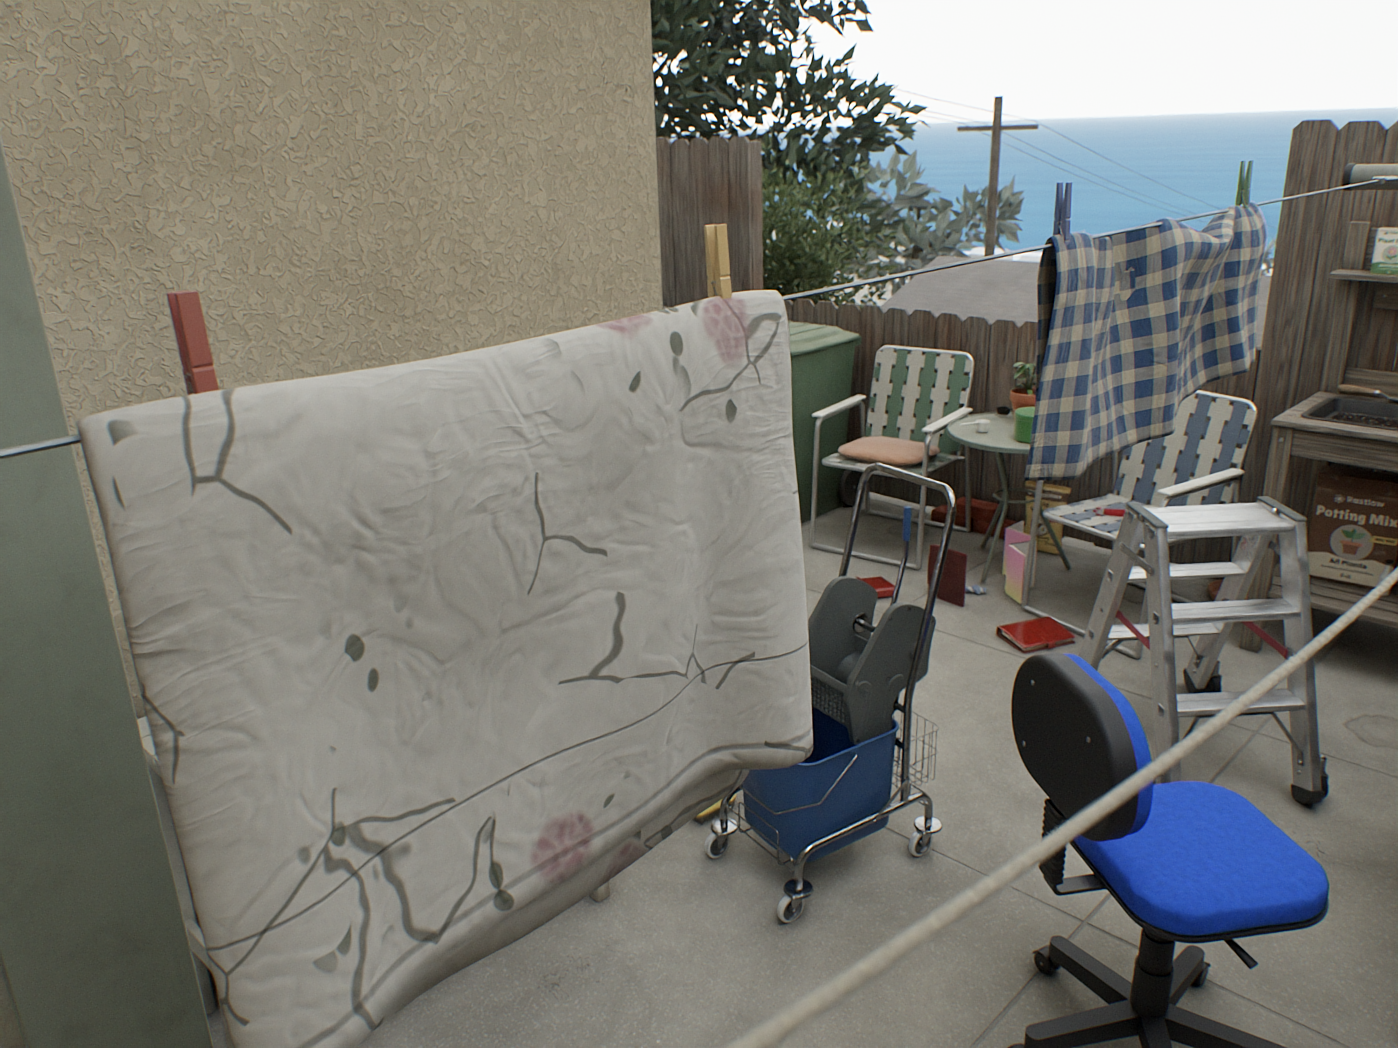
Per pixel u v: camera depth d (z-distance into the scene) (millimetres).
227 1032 637
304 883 569
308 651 562
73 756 749
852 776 2714
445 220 2547
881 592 4504
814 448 4945
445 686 641
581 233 2842
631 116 2877
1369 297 3922
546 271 2787
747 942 2638
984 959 2559
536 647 688
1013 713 2165
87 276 2033
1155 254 1260
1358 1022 2348
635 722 746
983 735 3489
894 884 2821
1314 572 3965
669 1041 2359
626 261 2973
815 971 2540
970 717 3597
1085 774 1894
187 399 506
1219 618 3035
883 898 2772
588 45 2730
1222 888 1977
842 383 5348
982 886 302
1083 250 1111
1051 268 1113
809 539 5189
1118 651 4005
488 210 2625
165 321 2149
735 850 2975
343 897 591
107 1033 812
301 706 561
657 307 3093
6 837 733
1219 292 1419
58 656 727
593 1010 2449
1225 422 4383
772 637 818
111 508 485
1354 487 3811
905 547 2806
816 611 2841
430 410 591
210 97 2120
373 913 615
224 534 516
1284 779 3207
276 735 550
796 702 838
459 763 660
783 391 801
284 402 534
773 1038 235
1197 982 2443
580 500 682
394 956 631
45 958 769
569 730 718
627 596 724
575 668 713
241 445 517
